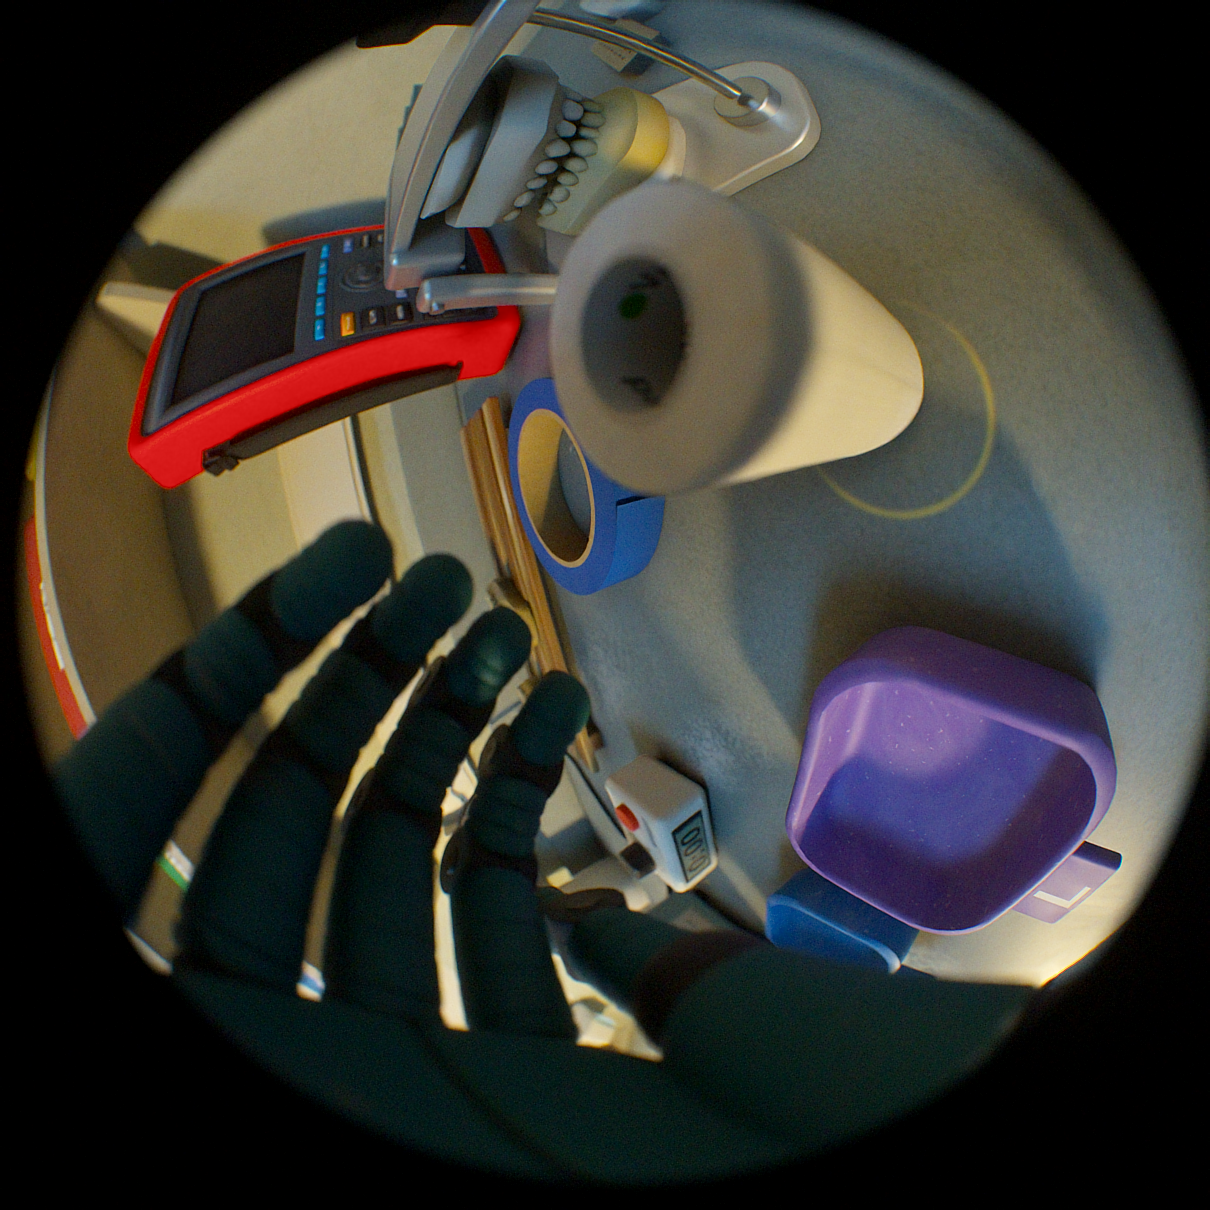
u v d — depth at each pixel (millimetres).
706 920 242
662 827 187
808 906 117
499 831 60
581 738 318
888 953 77
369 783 52
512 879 53
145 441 70
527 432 193
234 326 103
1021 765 56
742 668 155
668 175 74
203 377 94
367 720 50
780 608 129
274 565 291
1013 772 58
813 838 114
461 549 398
